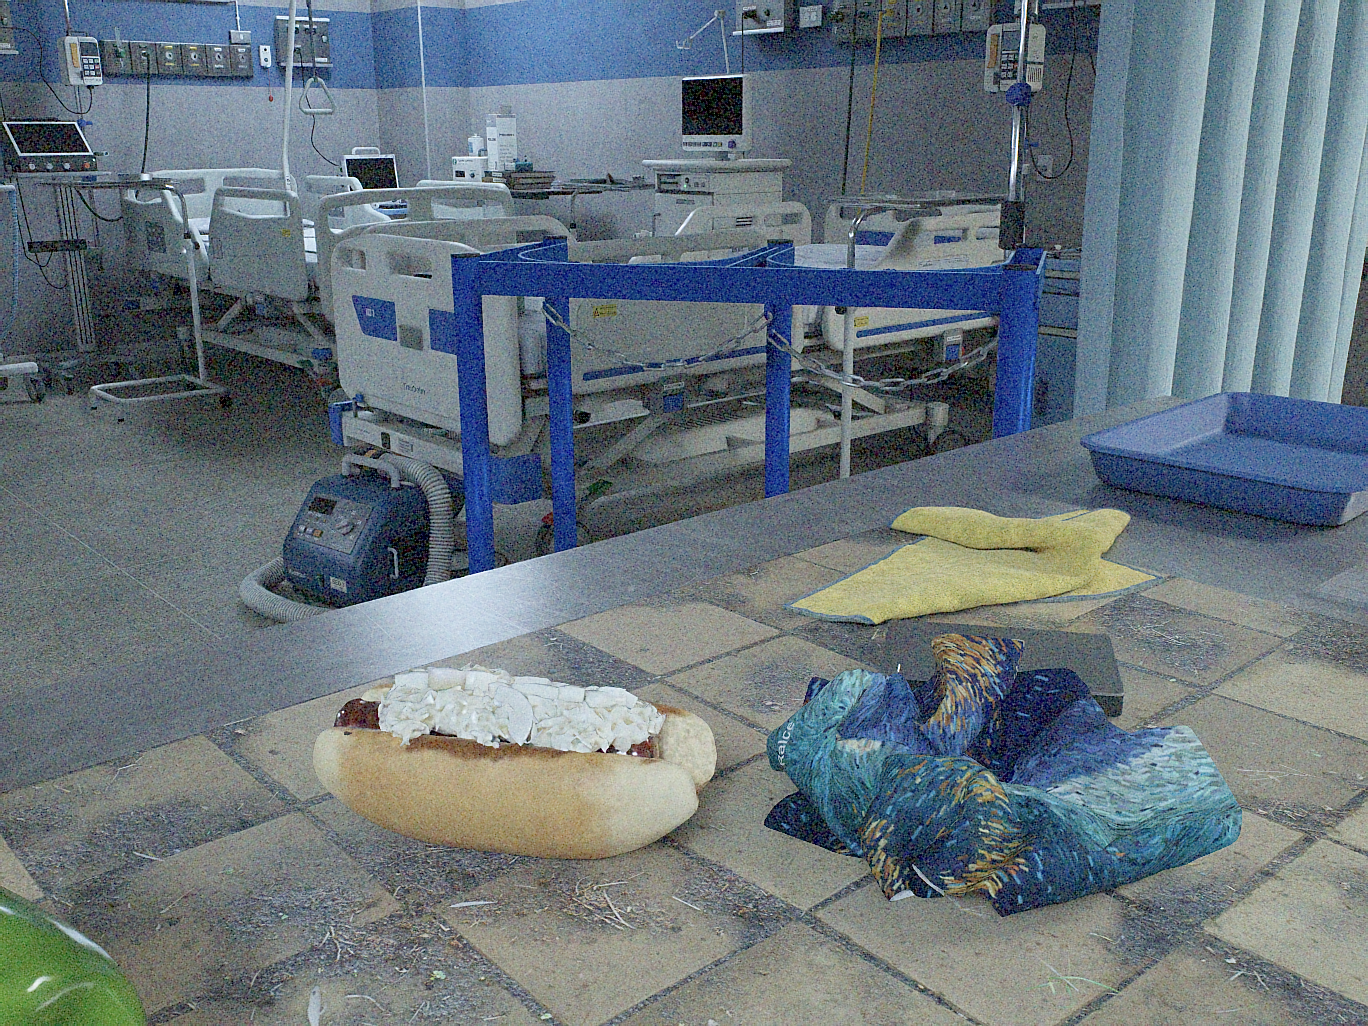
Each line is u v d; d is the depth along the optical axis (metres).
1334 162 2.442
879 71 5.051
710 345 3.457
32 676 2.848
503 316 3.073
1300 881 0.469
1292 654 0.672
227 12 6.753
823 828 0.500
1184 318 2.260
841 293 1.421
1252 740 0.577
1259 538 0.868
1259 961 0.424
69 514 4.071
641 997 0.408
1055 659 0.636
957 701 0.516
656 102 6.055
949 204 3.437
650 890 0.465
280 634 0.711
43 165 5.740
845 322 3.516
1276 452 1.087
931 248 3.991
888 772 0.487
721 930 0.442
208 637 3.064
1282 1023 0.394
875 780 0.514
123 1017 0.327
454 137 7.194
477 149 6.822
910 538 0.867
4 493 4.316
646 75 6.070
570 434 1.868
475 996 0.409
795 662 0.665
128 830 0.508
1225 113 2.126
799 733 0.515
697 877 0.473
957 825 0.456
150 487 4.379
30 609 3.253
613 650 0.682
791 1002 0.405
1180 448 1.097
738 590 0.771
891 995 0.408
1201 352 2.241
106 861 0.486
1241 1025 0.393
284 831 0.506
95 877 0.476
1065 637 0.663
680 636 0.701
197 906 0.457
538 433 3.338
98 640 3.050
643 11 6.001
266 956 0.429
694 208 5.089
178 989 0.413
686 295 1.472
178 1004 0.406
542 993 0.410
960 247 4.084
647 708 0.489
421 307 3.352
